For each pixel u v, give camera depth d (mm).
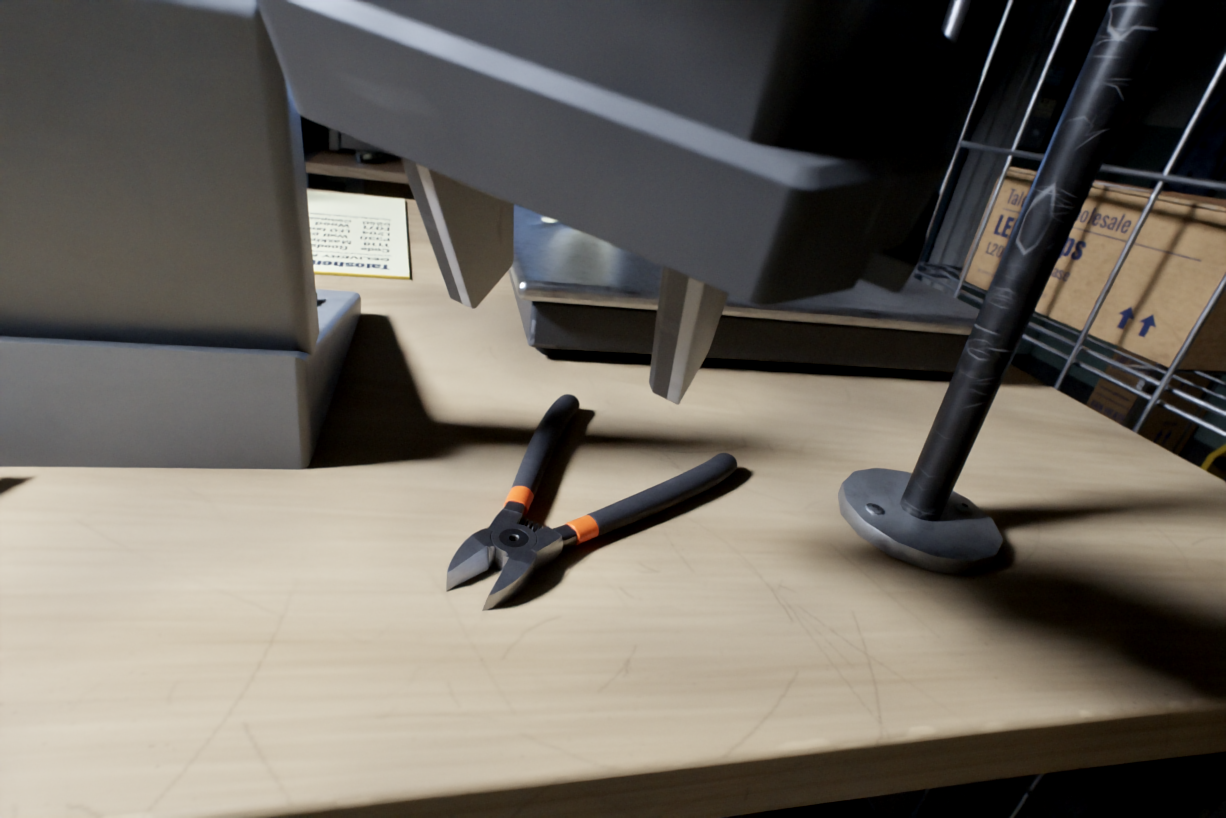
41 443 236
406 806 156
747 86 76
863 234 91
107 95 186
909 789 205
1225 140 2444
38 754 150
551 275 379
